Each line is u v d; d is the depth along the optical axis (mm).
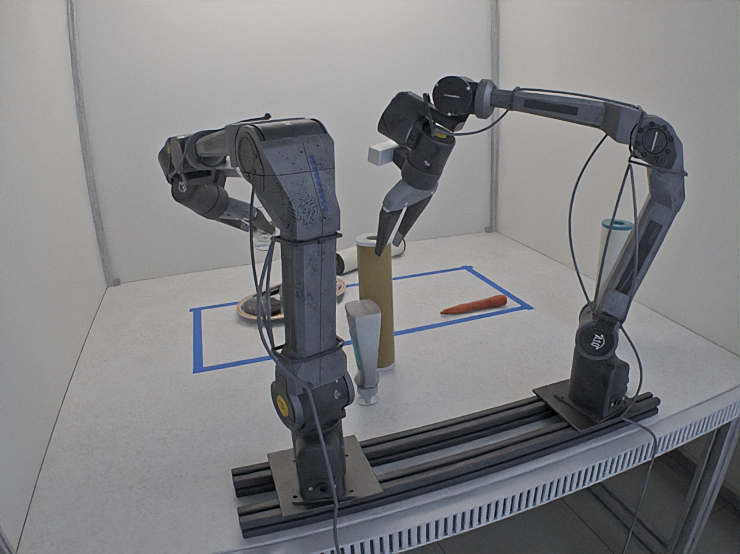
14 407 654
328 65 1468
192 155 686
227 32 1345
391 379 945
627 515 1246
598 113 631
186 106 1375
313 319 551
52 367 858
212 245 1528
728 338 959
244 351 1061
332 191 518
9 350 675
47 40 991
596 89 1224
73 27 1183
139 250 1458
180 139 702
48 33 998
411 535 628
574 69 1286
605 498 1318
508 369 959
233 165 541
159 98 1343
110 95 1294
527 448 704
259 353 1052
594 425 726
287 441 784
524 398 868
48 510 618
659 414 792
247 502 659
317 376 587
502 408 794
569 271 1427
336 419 628
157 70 1316
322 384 597
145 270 1482
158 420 834
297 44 1419
